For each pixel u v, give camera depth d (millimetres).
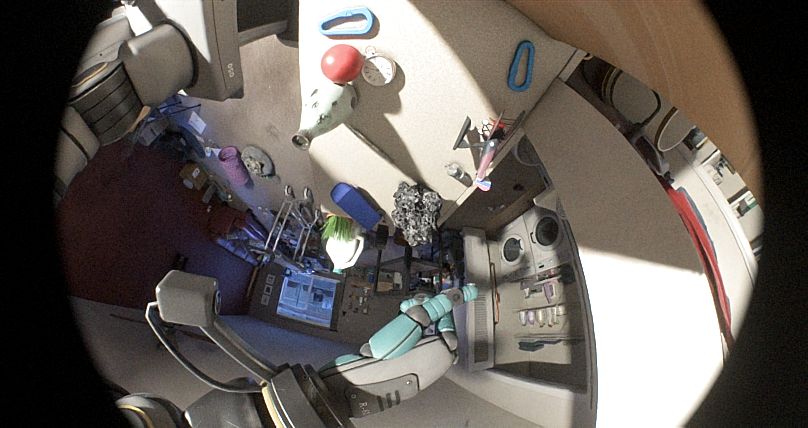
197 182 1717
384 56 199
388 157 372
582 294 755
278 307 4103
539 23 128
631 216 93
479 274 2207
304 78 230
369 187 468
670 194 266
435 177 419
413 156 370
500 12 140
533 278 2026
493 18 148
